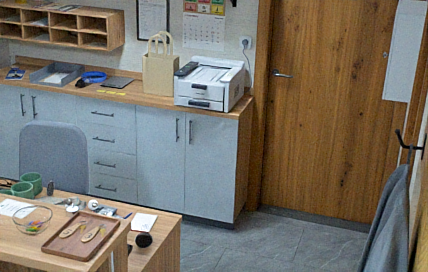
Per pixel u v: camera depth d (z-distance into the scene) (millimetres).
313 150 4198
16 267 2321
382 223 1689
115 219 2211
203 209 4089
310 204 4367
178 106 3828
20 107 4264
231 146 3835
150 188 4166
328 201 4311
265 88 4052
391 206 1653
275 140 4263
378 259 1621
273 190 4422
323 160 4203
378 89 3890
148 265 2558
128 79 4250
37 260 2003
